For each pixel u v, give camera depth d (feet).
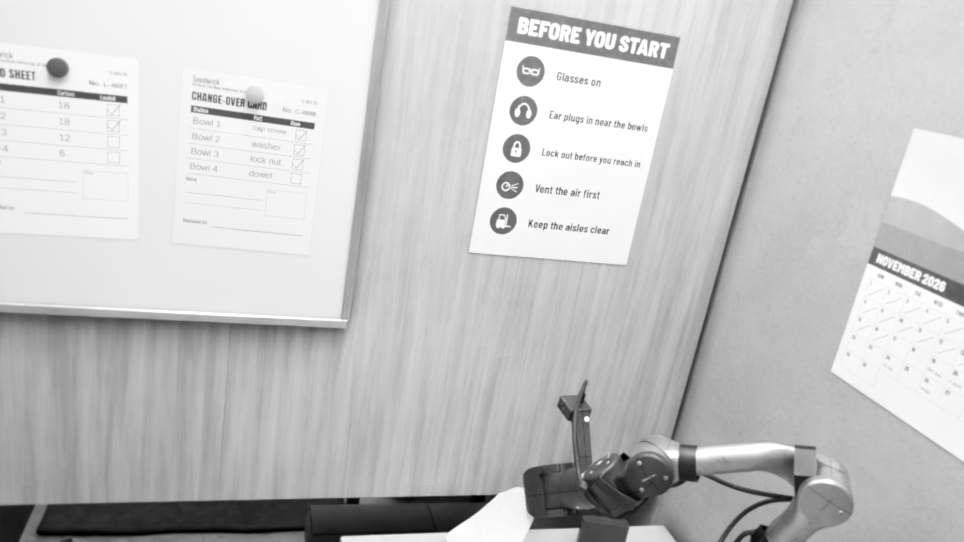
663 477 3.437
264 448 4.599
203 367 4.324
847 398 3.941
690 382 5.305
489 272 4.592
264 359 4.404
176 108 3.763
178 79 3.721
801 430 4.241
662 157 4.634
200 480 4.560
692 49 4.445
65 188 3.753
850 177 4.031
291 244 4.145
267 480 4.678
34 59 3.531
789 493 4.296
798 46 4.494
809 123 4.357
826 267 4.149
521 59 4.194
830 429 4.037
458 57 4.105
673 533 5.373
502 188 4.423
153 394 4.301
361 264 4.361
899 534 3.581
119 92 3.670
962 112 3.424
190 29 3.660
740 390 4.776
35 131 3.633
